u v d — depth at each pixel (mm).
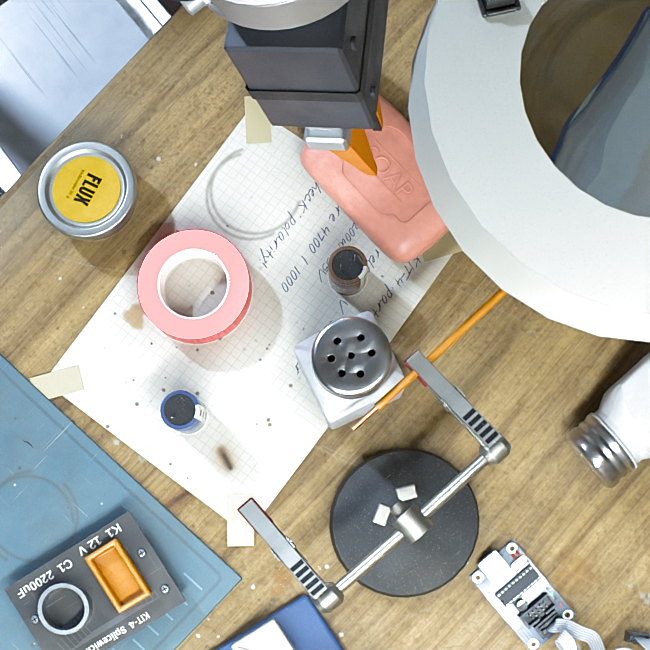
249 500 591
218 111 725
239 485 679
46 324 721
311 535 666
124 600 663
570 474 643
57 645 666
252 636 642
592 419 616
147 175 726
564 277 347
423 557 634
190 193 718
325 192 702
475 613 639
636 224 345
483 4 366
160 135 730
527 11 365
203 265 708
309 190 704
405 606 647
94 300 718
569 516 638
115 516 687
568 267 347
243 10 441
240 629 663
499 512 647
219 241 689
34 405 709
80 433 701
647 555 625
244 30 475
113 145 734
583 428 618
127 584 664
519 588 627
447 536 634
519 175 355
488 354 666
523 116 359
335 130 538
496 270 369
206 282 706
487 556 640
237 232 708
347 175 675
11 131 1345
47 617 667
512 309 668
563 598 630
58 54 1352
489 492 650
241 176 714
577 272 346
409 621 645
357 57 484
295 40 465
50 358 716
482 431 561
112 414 701
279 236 702
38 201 711
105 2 1354
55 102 1341
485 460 574
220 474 682
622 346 650
